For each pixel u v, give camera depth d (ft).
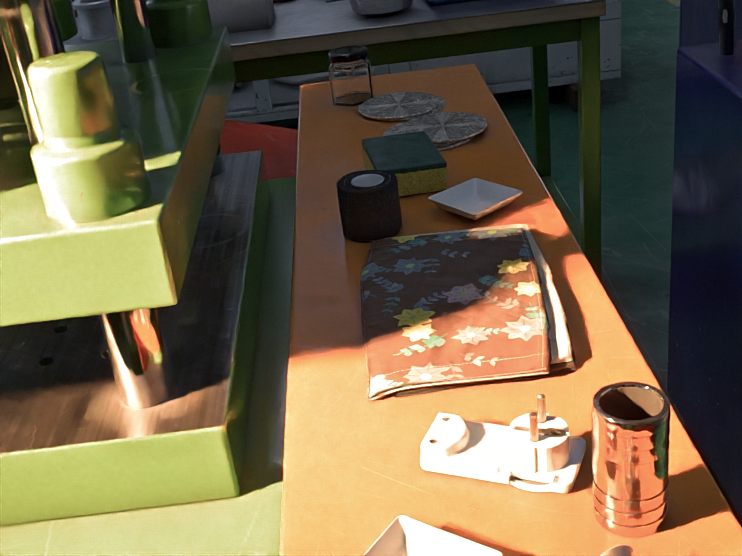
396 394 2.191
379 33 6.614
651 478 1.671
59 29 2.849
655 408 1.706
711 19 8.028
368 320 2.445
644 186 10.459
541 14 6.617
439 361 2.233
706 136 5.305
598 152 7.116
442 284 2.564
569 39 6.763
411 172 3.184
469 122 3.726
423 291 2.541
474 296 2.487
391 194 2.900
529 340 2.270
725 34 5.313
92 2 6.961
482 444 1.968
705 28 8.186
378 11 6.760
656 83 13.546
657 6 17.443
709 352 5.691
